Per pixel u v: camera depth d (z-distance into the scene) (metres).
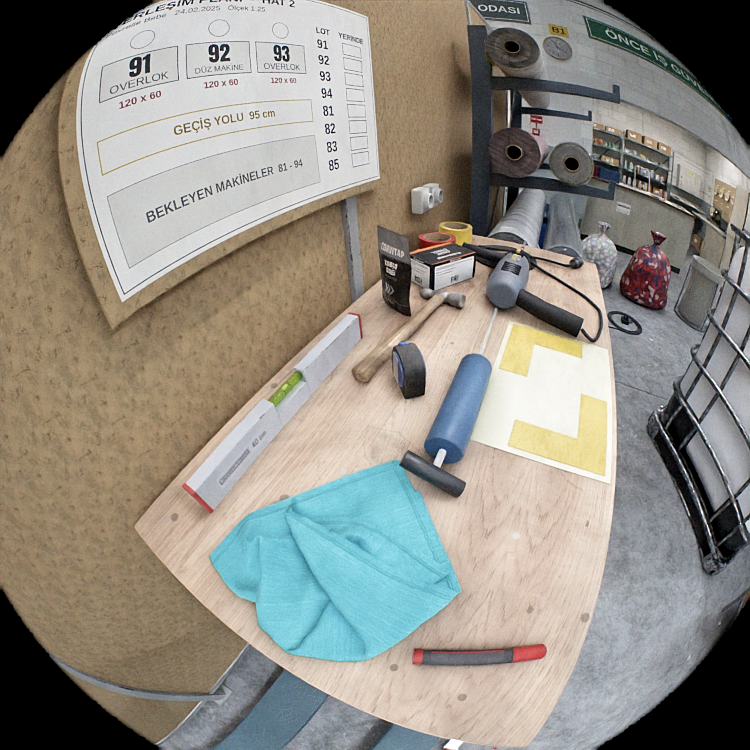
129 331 0.315
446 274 0.726
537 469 0.381
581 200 3.053
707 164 2.720
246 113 0.314
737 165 1.115
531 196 1.699
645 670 0.453
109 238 0.235
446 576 0.293
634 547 0.913
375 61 0.469
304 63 0.340
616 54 1.393
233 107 0.292
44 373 0.216
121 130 0.185
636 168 4.104
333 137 0.477
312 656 0.222
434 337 0.603
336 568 0.293
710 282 1.693
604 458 0.373
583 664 0.616
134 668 0.307
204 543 0.325
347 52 0.396
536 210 1.492
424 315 0.627
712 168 2.559
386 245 0.612
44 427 0.221
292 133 0.398
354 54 0.412
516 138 0.852
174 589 0.444
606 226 2.182
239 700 0.607
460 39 0.806
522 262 0.683
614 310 2.221
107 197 0.212
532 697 0.170
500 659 0.205
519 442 0.413
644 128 3.381
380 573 0.298
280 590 0.273
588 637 0.697
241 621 0.256
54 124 0.105
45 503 0.217
